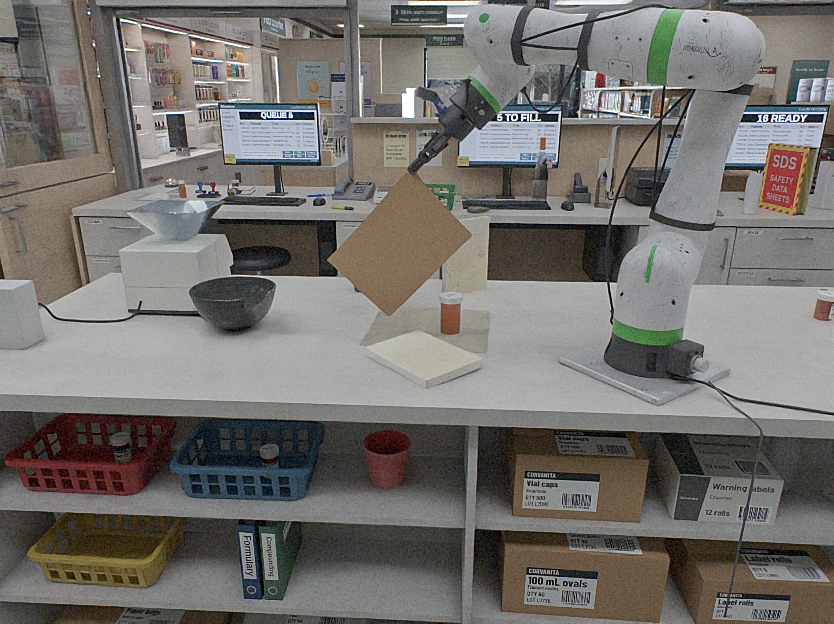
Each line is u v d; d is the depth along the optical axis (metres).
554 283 1.868
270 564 1.375
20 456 1.377
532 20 1.174
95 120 3.320
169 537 1.475
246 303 1.569
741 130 3.154
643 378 1.216
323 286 1.830
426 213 1.463
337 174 4.834
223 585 1.450
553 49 1.153
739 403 1.150
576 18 1.148
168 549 1.501
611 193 3.099
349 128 3.413
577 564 1.321
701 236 1.300
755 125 3.142
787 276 2.924
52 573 1.481
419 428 1.516
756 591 1.314
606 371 1.245
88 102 3.291
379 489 1.385
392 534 1.623
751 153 3.187
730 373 1.272
